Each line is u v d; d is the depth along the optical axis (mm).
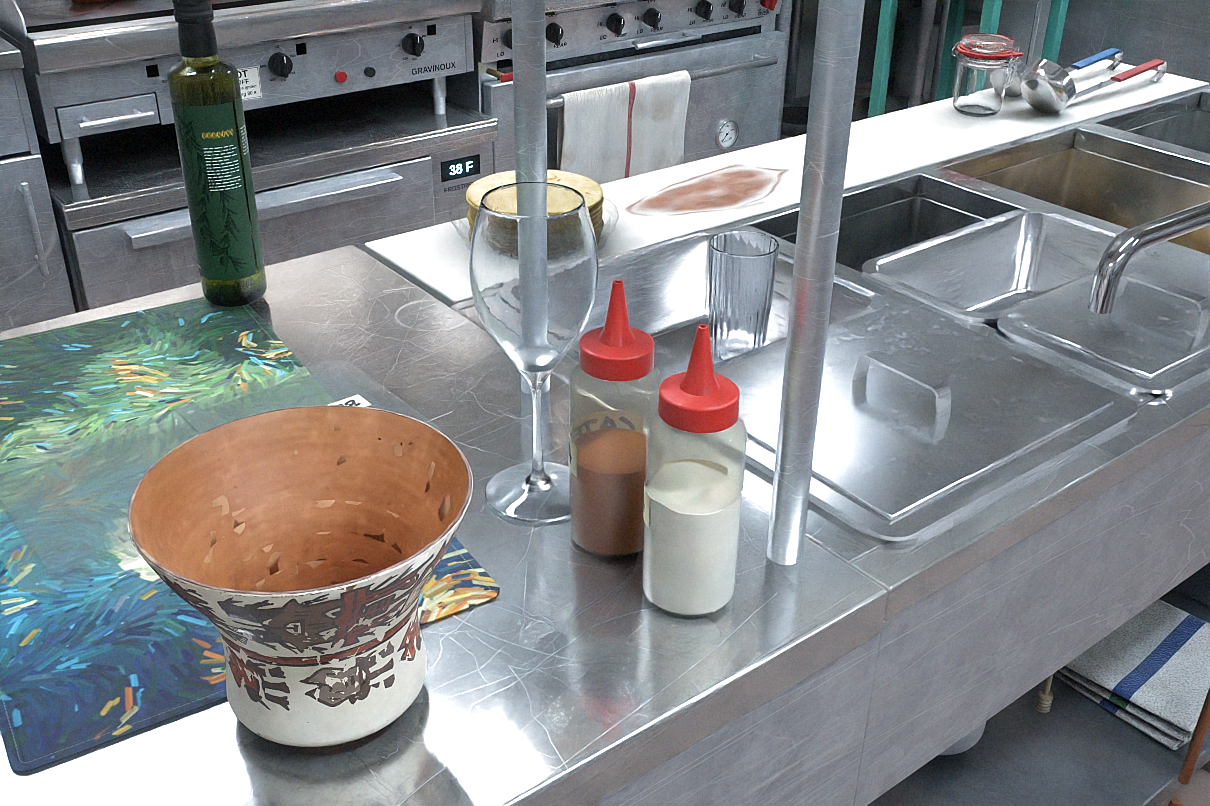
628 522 816
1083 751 1582
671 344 1331
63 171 2306
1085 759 1570
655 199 1458
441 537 606
